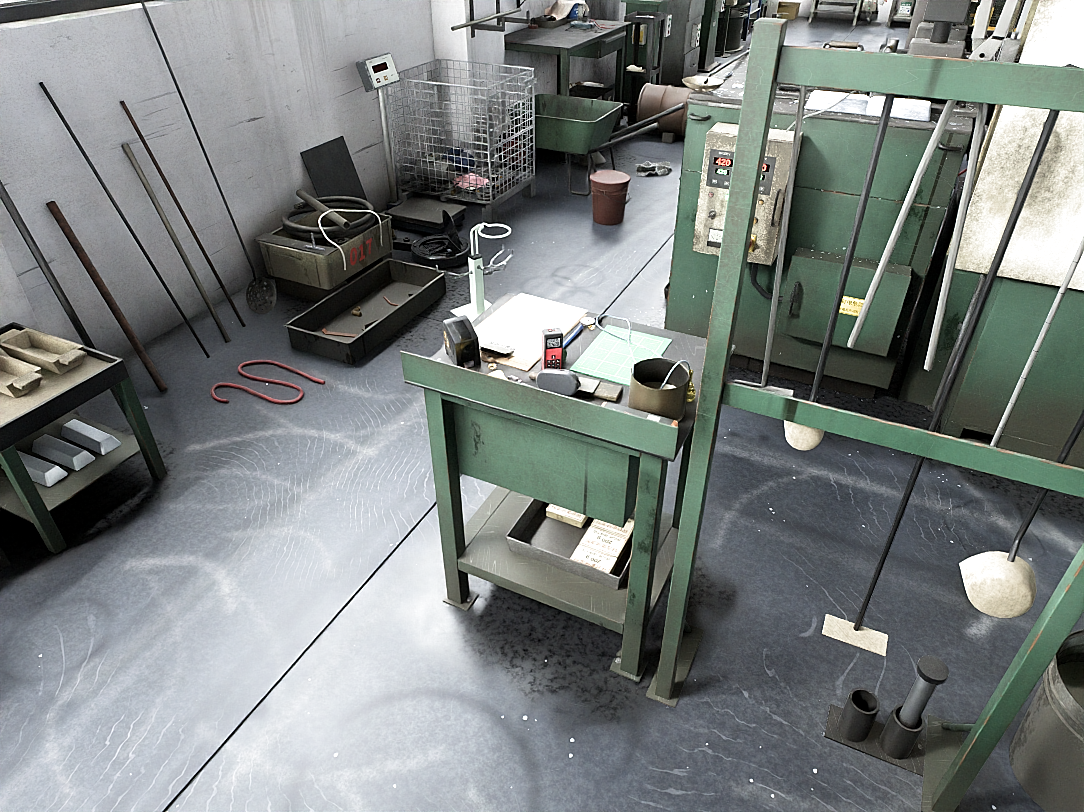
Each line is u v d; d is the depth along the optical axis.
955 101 1.030
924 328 2.857
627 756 1.821
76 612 2.181
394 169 4.781
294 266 3.627
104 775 1.785
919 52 2.495
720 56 8.808
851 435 1.312
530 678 1.998
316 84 3.985
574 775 1.783
